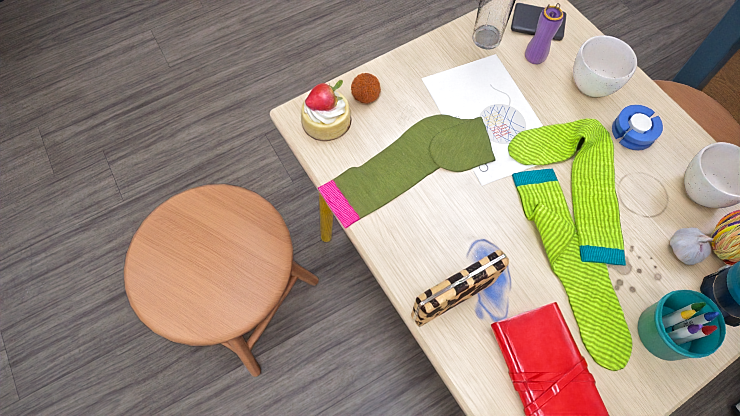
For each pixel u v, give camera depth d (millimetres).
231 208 995
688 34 1571
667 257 712
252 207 995
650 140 760
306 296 1227
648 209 743
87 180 1361
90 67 1523
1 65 1530
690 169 715
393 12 1608
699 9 1616
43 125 1437
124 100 1471
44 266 1260
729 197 678
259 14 1607
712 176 752
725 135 1062
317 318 1205
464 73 846
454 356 657
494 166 772
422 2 1626
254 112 1450
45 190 1349
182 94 1478
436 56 863
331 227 1210
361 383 1143
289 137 797
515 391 639
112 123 1438
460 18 899
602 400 617
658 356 647
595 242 711
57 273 1252
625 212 741
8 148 1405
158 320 903
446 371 649
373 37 1565
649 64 1520
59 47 1558
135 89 1487
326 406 1123
